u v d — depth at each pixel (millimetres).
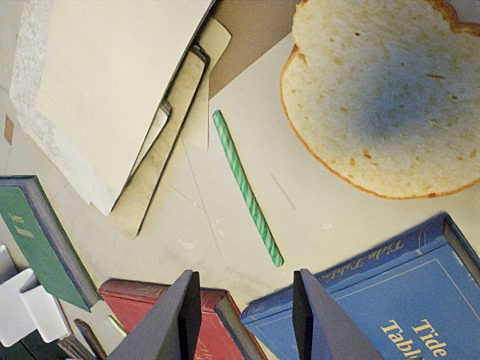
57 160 419
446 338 244
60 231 532
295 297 125
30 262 613
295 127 230
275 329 341
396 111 193
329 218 279
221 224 343
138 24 253
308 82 212
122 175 340
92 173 372
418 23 165
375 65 187
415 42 171
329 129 219
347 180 228
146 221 403
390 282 248
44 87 345
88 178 382
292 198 287
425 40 167
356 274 262
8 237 725
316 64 204
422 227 242
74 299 572
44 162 468
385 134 203
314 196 276
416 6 162
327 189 268
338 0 180
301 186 278
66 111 347
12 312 730
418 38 169
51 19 292
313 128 224
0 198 548
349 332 85
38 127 390
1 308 703
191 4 228
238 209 322
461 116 175
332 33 191
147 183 350
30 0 298
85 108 328
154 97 275
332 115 214
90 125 336
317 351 93
